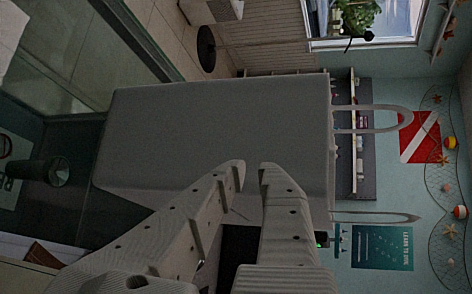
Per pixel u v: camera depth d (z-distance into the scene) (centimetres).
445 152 337.4
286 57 375.5
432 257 306.6
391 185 343.3
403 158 348.9
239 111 39.4
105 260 7.7
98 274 7.0
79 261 7.6
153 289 5.7
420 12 292.5
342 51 351.9
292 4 297.4
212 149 38.6
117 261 7.7
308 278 5.7
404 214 38.8
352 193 329.2
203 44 305.9
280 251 7.8
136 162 41.1
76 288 6.7
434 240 311.4
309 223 8.7
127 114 44.4
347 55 357.2
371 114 371.8
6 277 23.9
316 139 35.4
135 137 42.5
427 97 363.9
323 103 36.6
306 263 7.3
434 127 349.8
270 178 10.7
